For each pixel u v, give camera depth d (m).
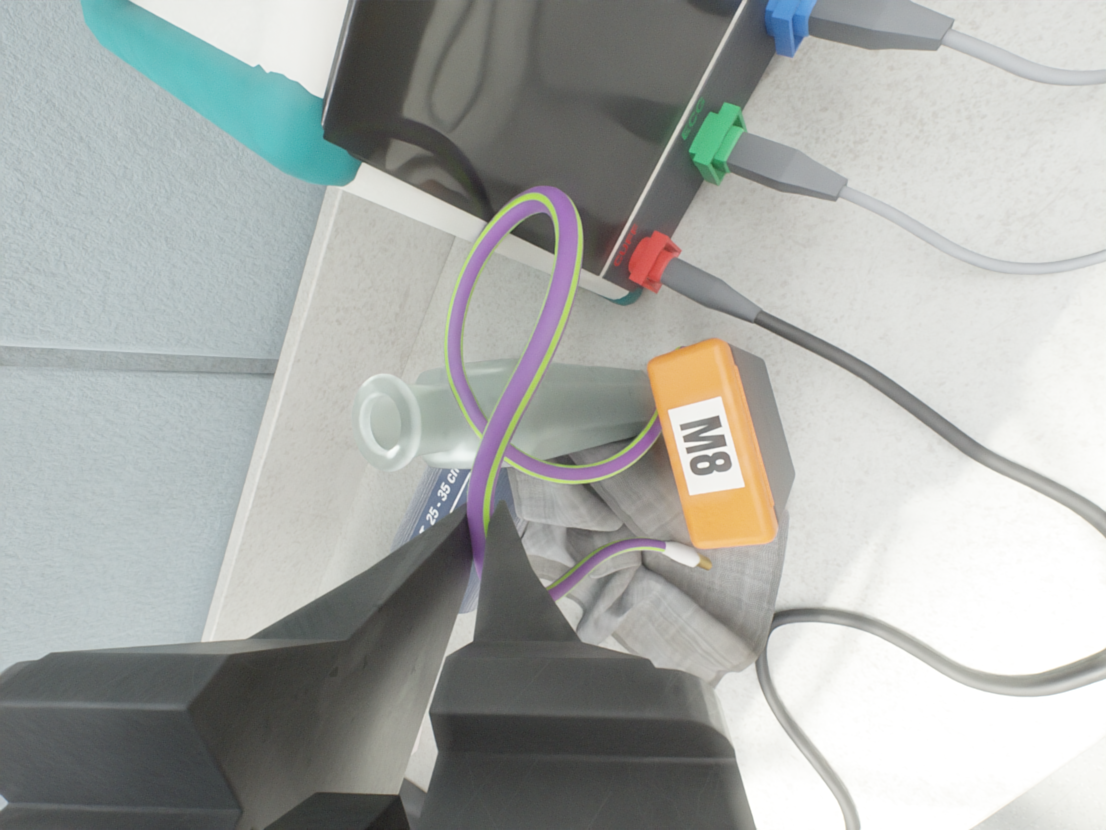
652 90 0.170
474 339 0.354
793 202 0.236
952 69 0.200
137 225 0.233
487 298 0.345
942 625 0.216
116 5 0.125
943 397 0.210
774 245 0.242
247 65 0.094
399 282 0.341
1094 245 0.182
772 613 0.248
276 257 0.292
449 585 0.104
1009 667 0.205
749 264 0.249
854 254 0.224
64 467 0.273
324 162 0.103
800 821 0.255
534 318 0.324
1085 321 0.185
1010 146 0.193
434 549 0.096
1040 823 0.839
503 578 0.084
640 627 0.296
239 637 0.441
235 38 0.096
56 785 0.050
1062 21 0.183
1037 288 0.191
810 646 0.246
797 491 0.244
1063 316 0.188
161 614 0.390
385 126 0.107
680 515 0.252
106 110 0.203
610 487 0.257
